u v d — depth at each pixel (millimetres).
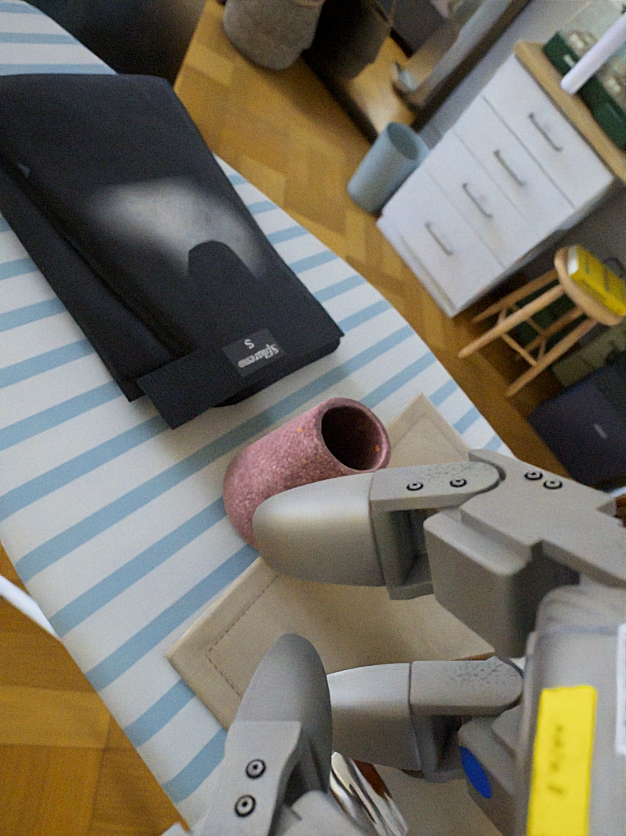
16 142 353
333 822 93
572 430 2047
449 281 2084
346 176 2287
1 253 335
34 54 424
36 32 436
